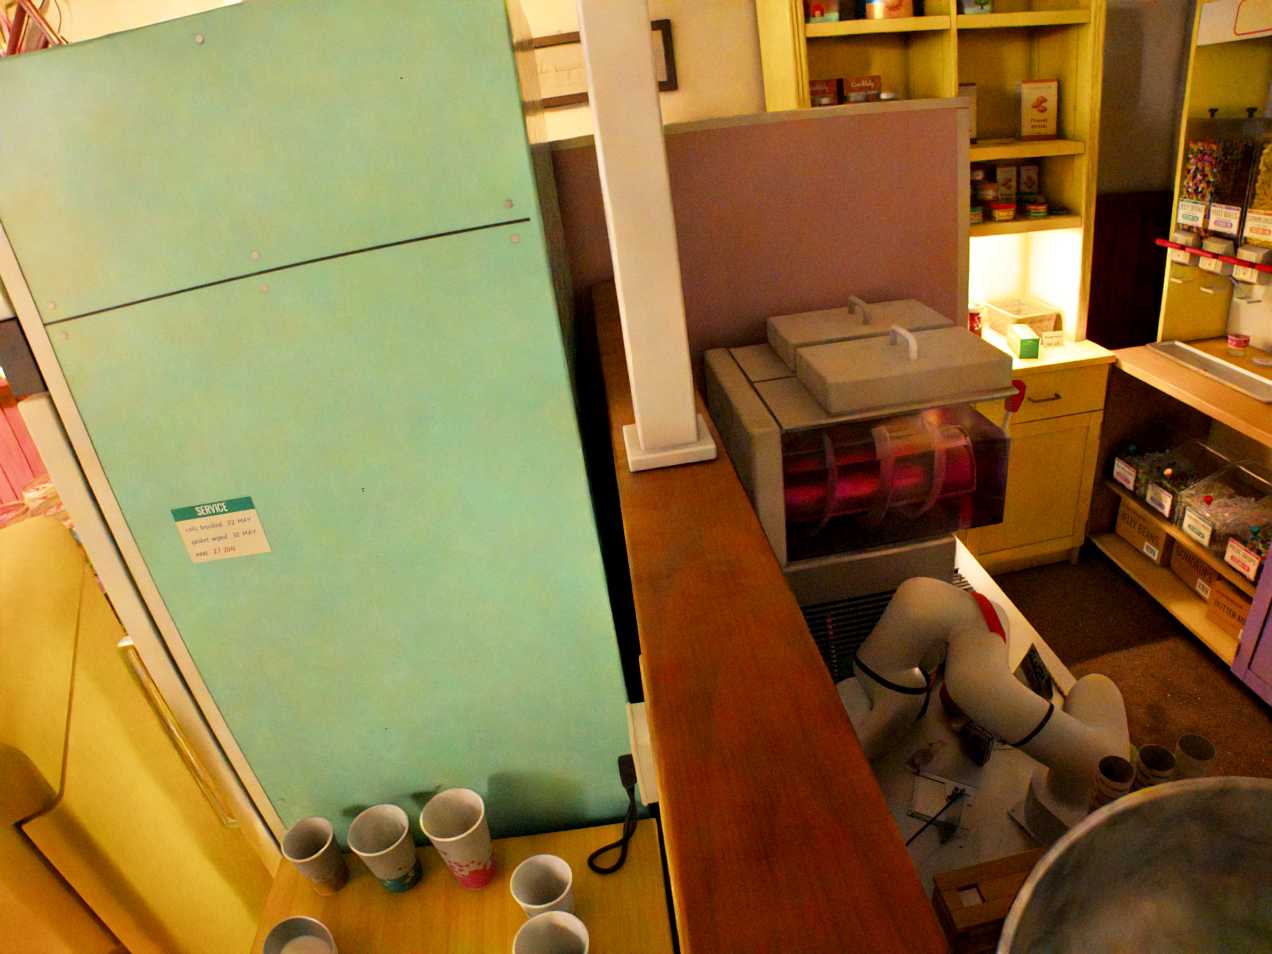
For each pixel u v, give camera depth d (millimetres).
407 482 837
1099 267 2843
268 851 1092
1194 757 794
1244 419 1918
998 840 1035
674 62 2419
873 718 1022
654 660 453
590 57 543
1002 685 848
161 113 644
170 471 804
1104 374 2469
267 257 716
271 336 751
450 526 865
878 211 1442
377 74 654
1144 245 2815
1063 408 2513
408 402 797
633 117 565
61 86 623
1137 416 2626
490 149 695
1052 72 2354
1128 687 2225
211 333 743
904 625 971
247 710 961
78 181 661
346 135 675
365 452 817
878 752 1051
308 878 967
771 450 1143
